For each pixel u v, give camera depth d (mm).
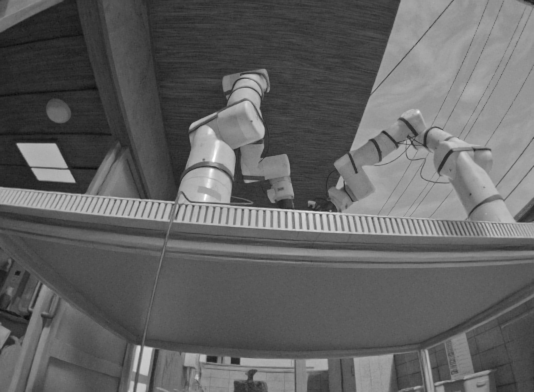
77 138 2248
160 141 2144
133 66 1461
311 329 1060
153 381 2084
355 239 487
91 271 704
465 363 2415
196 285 720
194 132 781
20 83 1763
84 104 1979
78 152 2379
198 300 815
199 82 1933
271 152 2444
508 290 834
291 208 1275
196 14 1549
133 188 1760
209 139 702
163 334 1264
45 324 872
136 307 930
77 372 1035
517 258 522
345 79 1885
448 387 2029
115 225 474
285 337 1176
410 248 521
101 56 1149
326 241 493
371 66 1791
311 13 1538
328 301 795
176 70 1854
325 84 1927
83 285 805
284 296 762
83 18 992
